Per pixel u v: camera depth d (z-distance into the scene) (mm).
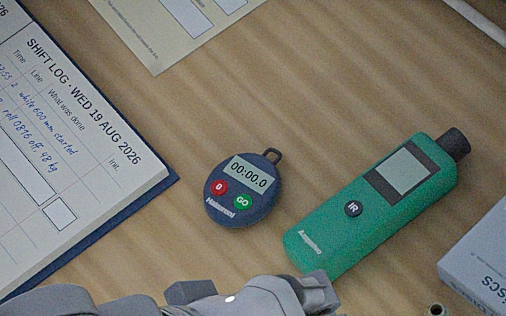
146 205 1166
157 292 1128
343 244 1079
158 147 1189
